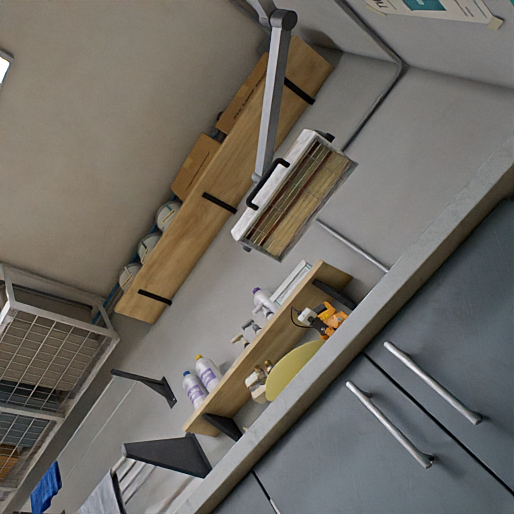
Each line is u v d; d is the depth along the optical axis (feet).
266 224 4.800
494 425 2.179
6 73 6.375
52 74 6.613
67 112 6.951
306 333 5.475
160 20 6.638
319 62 6.272
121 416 7.934
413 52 5.014
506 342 2.237
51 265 8.280
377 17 4.734
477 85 4.730
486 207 2.452
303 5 5.630
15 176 7.243
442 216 2.538
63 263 8.329
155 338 7.818
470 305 2.408
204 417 5.724
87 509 5.845
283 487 2.947
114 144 7.422
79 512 5.940
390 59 5.598
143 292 7.507
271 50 4.261
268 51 7.181
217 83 7.368
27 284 8.349
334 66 6.393
